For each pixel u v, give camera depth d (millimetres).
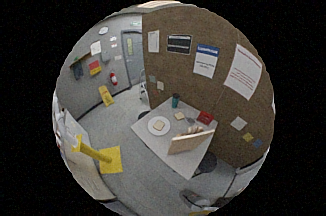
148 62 1034
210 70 562
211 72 566
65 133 261
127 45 1679
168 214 411
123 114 1769
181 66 741
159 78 1084
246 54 228
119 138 1335
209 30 319
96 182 484
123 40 1431
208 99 741
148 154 1174
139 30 1492
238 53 288
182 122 760
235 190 421
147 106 1984
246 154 581
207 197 589
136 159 1099
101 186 501
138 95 2330
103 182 676
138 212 393
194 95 843
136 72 2542
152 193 731
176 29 483
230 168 880
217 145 966
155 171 987
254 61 193
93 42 811
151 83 1289
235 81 446
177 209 498
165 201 634
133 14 830
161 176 935
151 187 802
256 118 390
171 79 944
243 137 581
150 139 628
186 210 455
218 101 667
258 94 305
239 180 586
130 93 2414
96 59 1232
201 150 560
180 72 795
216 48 402
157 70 1014
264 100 256
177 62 742
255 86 306
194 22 331
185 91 902
